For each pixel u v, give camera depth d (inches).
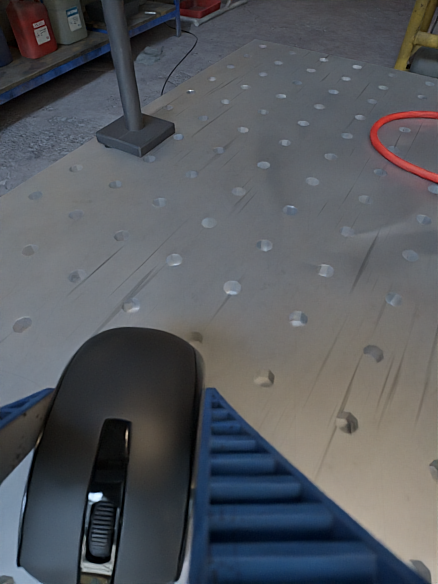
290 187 13.16
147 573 4.75
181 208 12.37
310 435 7.71
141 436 5.10
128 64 12.81
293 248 11.21
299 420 7.91
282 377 8.54
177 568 4.85
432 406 8.10
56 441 5.07
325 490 7.04
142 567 4.75
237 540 2.87
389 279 10.45
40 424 5.42
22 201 12.59
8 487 7.02
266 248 11.70
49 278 10.39
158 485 4.96
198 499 3.05
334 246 11.28
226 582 2.43
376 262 10.87
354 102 17.54
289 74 19.59
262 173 13.69
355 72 19.89
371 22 121.02
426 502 6.90
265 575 2.43
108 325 9.41
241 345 9.07
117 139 14.30
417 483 7.12
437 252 11.15
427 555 6.37
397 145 15.07
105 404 5.23
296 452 7.49
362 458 7.41
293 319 10.06
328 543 2.54
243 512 2.89
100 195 12.80
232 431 4.61
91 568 4.68
